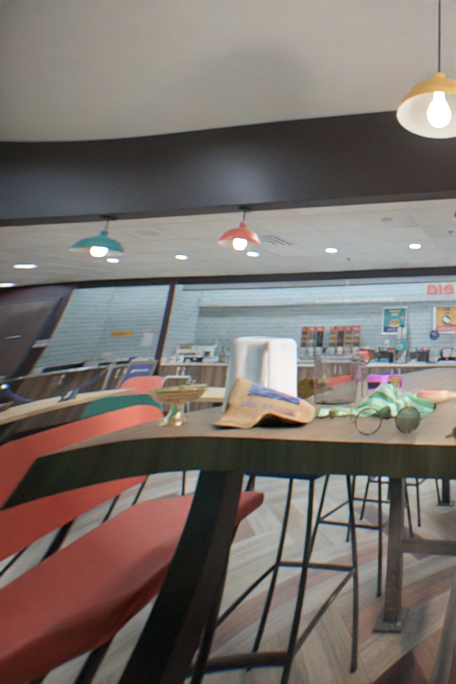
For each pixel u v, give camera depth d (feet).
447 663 4.062
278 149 12.144
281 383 3.044
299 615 4.451
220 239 11.324
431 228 16.027
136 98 11.223
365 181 11.356
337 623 5.850
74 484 2.158
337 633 5.711
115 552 3.335
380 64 10.043
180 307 25.767
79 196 12.772
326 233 16.631
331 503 9.740
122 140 13.249
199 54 9.586
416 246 18.679
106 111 11.845
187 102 11.434
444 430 2.285
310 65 10.054
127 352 27.178
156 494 11.208
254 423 2.333
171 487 11.526
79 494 3.728
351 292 26.040
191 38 9.087
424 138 11.490
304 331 24.737
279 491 10.605
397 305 25.319
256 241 11.628
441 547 5.890
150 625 2.490
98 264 21.943
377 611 5.959
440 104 5.471
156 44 9.262
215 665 4.541
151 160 12.801
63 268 22.622
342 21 8.719
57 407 10.532
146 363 18.985
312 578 6.757
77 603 2.940
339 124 12.082
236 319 26.691
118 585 2.945
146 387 13.518
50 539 10.413
